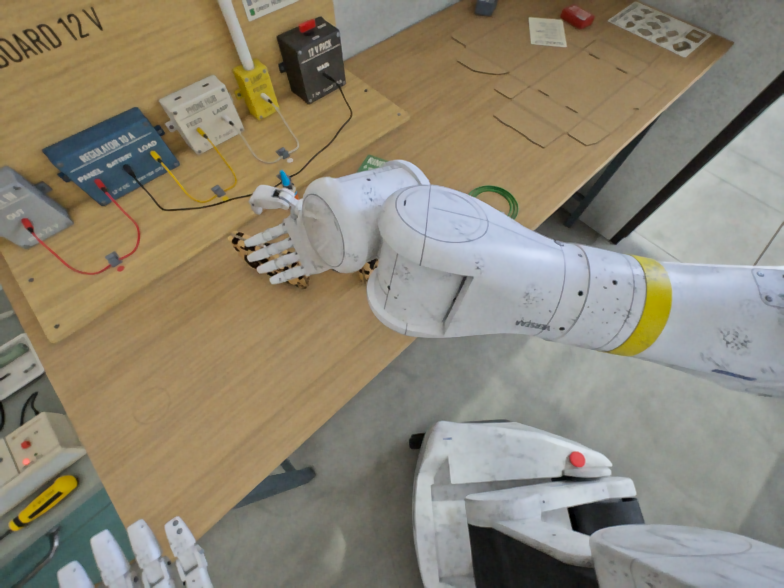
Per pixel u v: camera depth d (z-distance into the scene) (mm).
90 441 488
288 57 724
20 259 602
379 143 761
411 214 214
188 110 644
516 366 1408
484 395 1355
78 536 690
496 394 1358
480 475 895
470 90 847
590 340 244
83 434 492
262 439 493
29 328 560
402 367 1399
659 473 1245
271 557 1118
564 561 430
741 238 1712
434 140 768
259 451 486
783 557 274
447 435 936
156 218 646
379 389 1358
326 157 723
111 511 717
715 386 1386
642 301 228
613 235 1657
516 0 1039
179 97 639
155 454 482
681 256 1659
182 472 473
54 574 730
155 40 576
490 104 825
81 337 554
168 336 558
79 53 524
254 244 455
